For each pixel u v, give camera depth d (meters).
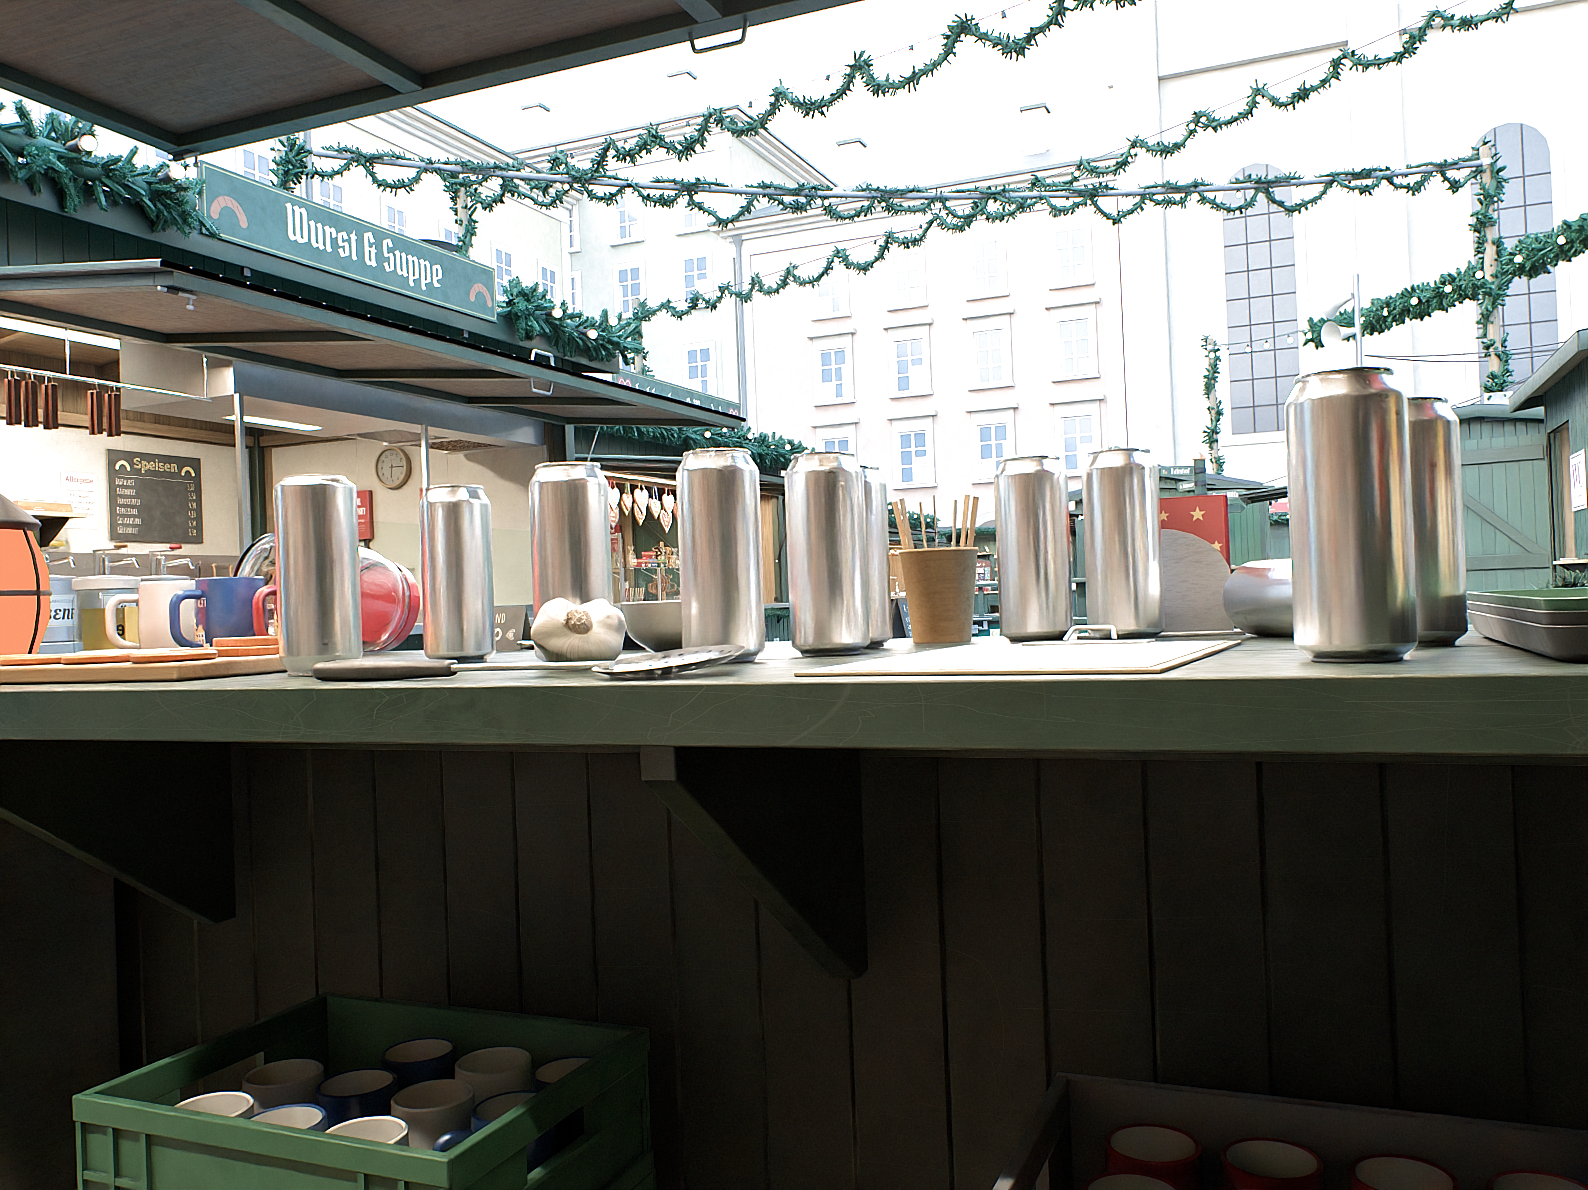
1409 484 0.722
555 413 6.605
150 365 5.150
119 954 1.614
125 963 1.610
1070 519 20.751
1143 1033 1.120
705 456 0.989
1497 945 1.012
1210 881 1.097
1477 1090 1.018
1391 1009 1.044
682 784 0.858
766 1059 1.263
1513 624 0.748
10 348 6.374
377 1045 1.325
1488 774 1.013
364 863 1.458
